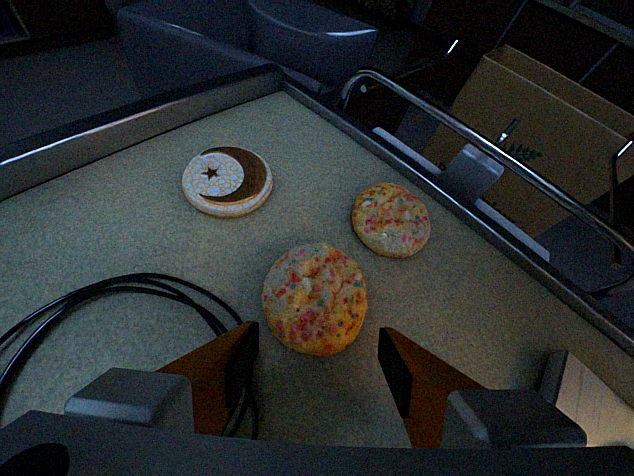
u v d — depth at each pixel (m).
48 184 0.183
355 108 0.503
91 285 0.148
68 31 1.694
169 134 0.237
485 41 1.909
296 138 0.269
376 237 0.198
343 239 0.210
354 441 0.136
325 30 1.011
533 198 0.472
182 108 0.235
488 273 0.221
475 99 0.451
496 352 0.181
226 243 0.188
